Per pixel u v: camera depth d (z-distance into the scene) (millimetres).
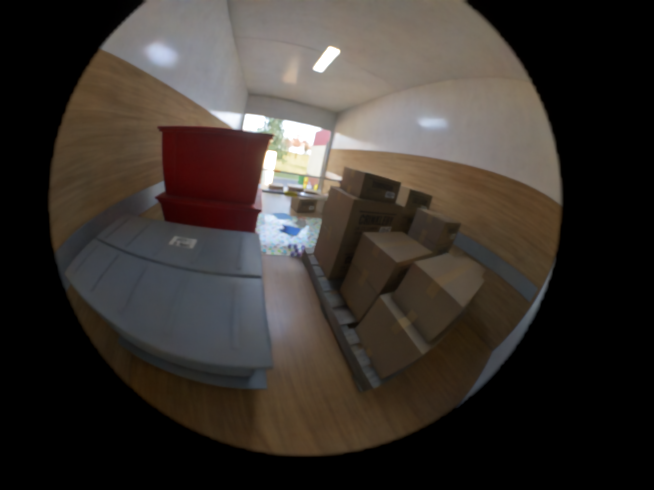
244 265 327
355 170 968
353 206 871
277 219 2174
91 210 178
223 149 577
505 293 303
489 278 529
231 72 1498
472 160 844
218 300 216
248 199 691
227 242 393
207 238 382
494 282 464
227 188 645
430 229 814
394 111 1851
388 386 312
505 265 406
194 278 241
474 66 416
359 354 480
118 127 268
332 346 621
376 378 330
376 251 690
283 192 1430
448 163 1113
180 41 366
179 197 587
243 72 1991
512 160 413
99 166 208
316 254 1254
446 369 250
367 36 847
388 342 403
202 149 550
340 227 960
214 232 420
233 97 2028
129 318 82
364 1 402
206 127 509
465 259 659
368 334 526
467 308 624
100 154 201
